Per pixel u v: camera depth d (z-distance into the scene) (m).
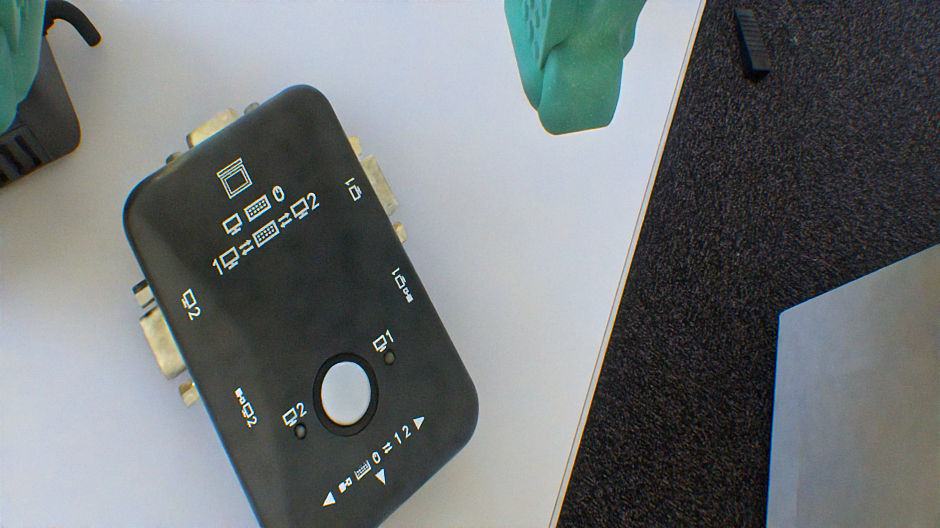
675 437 0.990
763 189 1.120
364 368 0.176
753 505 0.991
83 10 0.208
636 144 0.237
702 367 1.024
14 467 0.176
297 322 0.172
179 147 0.204
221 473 0.186
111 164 0.199
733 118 1.140
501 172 0.224
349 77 0.221
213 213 0.174
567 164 0.229
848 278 1.114
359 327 0.175
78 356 0.185
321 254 0.178
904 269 0.801
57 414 0.181
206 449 0.187
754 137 1.140
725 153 1.121
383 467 0.169
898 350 0.782
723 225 1.088
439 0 0.234
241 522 0.184
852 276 1.117
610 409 0.980
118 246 0.194
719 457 0.997
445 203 0.217
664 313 1.032
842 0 1.250
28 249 0.189
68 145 0.191
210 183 0.176
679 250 1.062
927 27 1.278
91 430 0.182
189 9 0.215
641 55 0.246
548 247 0.221
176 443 0.185
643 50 0.246
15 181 0.192
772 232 1.104
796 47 1.202
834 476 0.830
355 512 0.165
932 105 1.236
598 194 0.229
